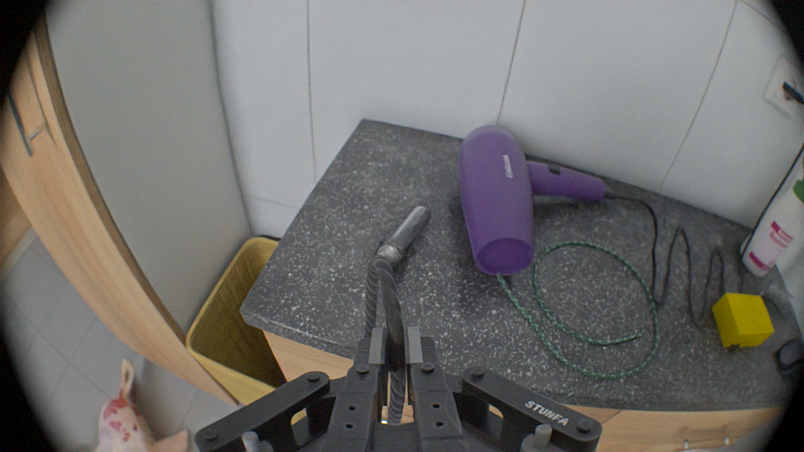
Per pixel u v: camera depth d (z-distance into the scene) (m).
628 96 0.451
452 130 0.568
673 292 0.383
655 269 0.402
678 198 0.529
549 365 0.313
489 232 0.343
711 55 0.360
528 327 0.342
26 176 0.411
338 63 0.532
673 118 0.446
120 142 0.399
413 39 0.483
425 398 0.110
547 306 0.361
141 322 0.655
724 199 0.496
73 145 0.315
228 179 0.714
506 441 0.112
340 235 0.406
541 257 0.403
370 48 0.506
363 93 0.559
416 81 0.527
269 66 0.557
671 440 0.385
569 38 0.425
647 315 0.357
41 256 1.202
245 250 0.819
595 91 0.463
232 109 0.633
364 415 0.102
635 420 0.339
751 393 0.270
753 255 0.406
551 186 0.440
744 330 0.300
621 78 0.437
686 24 0.348
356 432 0.094
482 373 0.129
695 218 0.497
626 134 0.490
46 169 0.360
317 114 0.604
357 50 0.512
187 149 0.559
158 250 0.533
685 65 0.387
